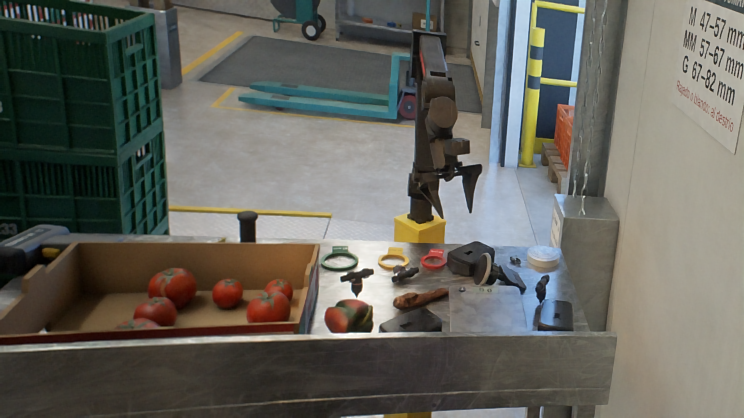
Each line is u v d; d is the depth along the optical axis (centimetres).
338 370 121.2
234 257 145.5
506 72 529.6
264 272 148.0
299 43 802.1
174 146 471.4
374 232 398.7
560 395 134.4
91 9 222.8
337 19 843.0
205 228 369.6
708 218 155.1
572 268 224.2
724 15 151.8
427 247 178.7
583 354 133.1
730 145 145.4
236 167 456.3
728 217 145.2
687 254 166.1
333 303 148.9
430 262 171.6
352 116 593.3
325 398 122.3
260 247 146.3
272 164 470.1
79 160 203.2
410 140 562.3
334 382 121.6
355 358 121.3
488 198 477.5
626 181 218.2
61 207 206.6
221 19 836.8
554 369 132.4
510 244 416.8
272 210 396.5
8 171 201.3
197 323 135.9
